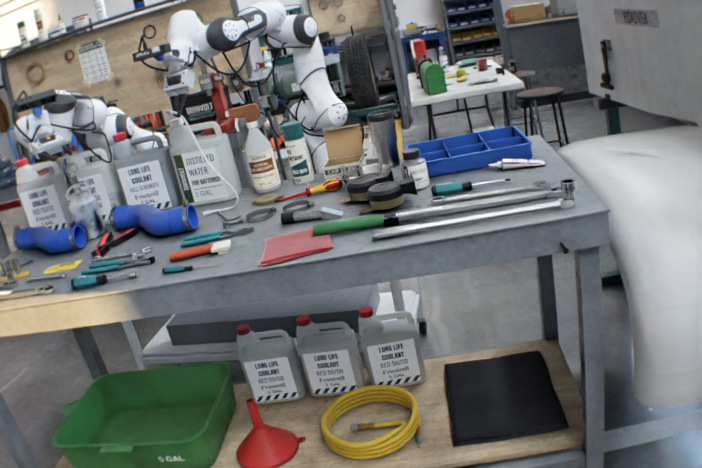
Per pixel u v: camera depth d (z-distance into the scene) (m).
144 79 4.036
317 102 2.247
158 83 4.040
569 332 2.537
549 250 1.361
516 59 6.598
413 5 9.754
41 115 1.669
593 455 1.595
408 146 2.026
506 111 4.285
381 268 1.406
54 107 1.747
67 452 1.881
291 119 2.373
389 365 2.076
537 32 6.474
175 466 1.858
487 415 1.829
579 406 1.788
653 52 1.986
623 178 1.553
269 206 1.882
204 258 1.570
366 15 9.824
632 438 1.852
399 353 2.060
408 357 2.065
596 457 1.597
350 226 1.514
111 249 1.822
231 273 1.436
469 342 2.652
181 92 1.788
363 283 1.423
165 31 3.915
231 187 1.884
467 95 4.124
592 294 1.429
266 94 3.496
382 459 1.779
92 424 2.150
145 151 2.048
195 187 2.043
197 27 1.850
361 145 2.051
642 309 1.322
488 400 1.901
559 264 3.138
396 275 1.410
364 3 9.758
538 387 1.904
